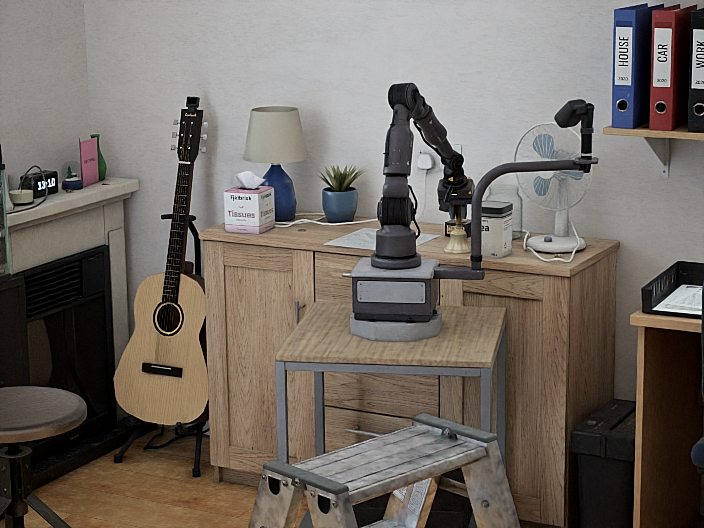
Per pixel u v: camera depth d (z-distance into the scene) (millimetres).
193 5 5395
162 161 5573
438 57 5026
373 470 3128
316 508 3027
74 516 4979
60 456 5364
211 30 5382
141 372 5384
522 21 4877
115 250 5588
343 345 4258
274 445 5097
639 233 4839
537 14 4852
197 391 5284
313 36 5212
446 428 3312
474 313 4553
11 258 5128
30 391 4085
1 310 4807
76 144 5630
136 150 5614
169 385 5332
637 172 4805
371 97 5159
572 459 4686
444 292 4710
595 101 4822
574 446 4557
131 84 5570
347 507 2990
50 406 3966
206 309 5105
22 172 5395
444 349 4210
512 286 4608
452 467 3180
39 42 5410
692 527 4833
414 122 4463
